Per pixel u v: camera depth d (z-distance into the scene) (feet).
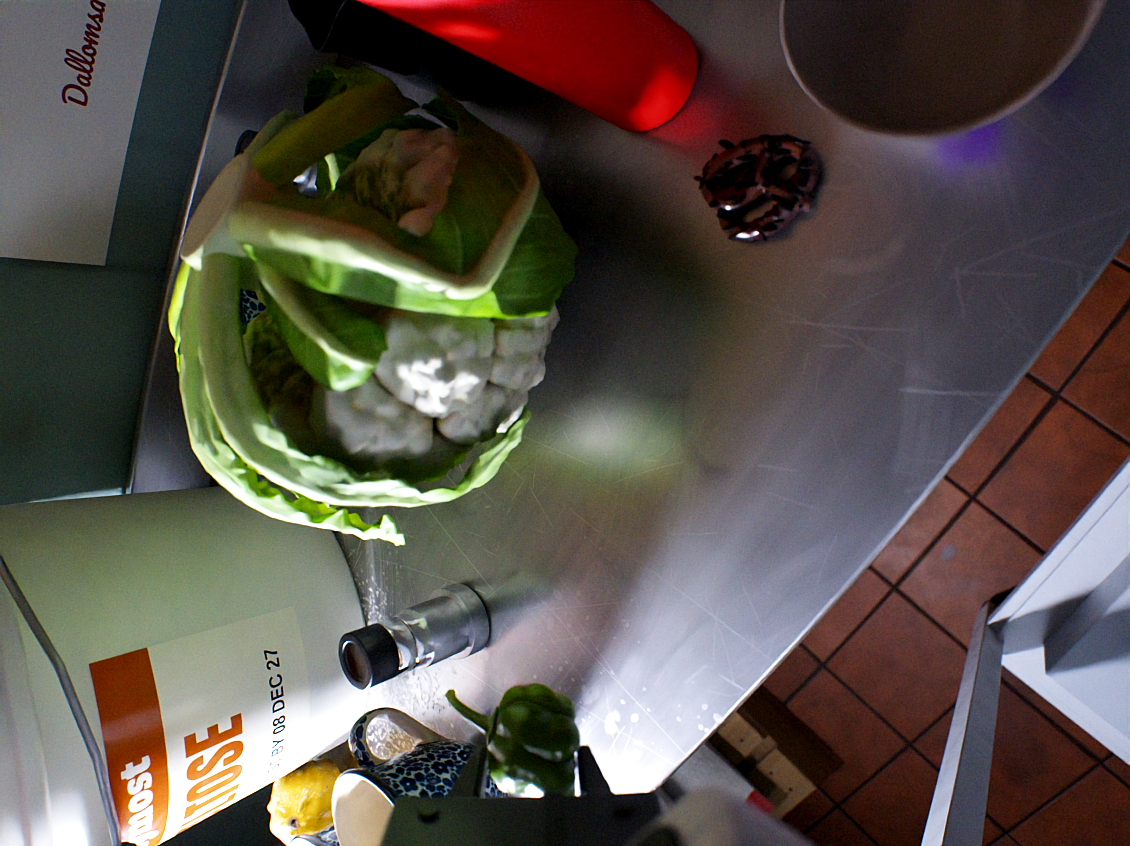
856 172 0.800
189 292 0.759
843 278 0.819
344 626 1.441
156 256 1.557
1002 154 0.696
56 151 1.247
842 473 0.832
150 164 1.412
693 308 0.951
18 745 0.876
